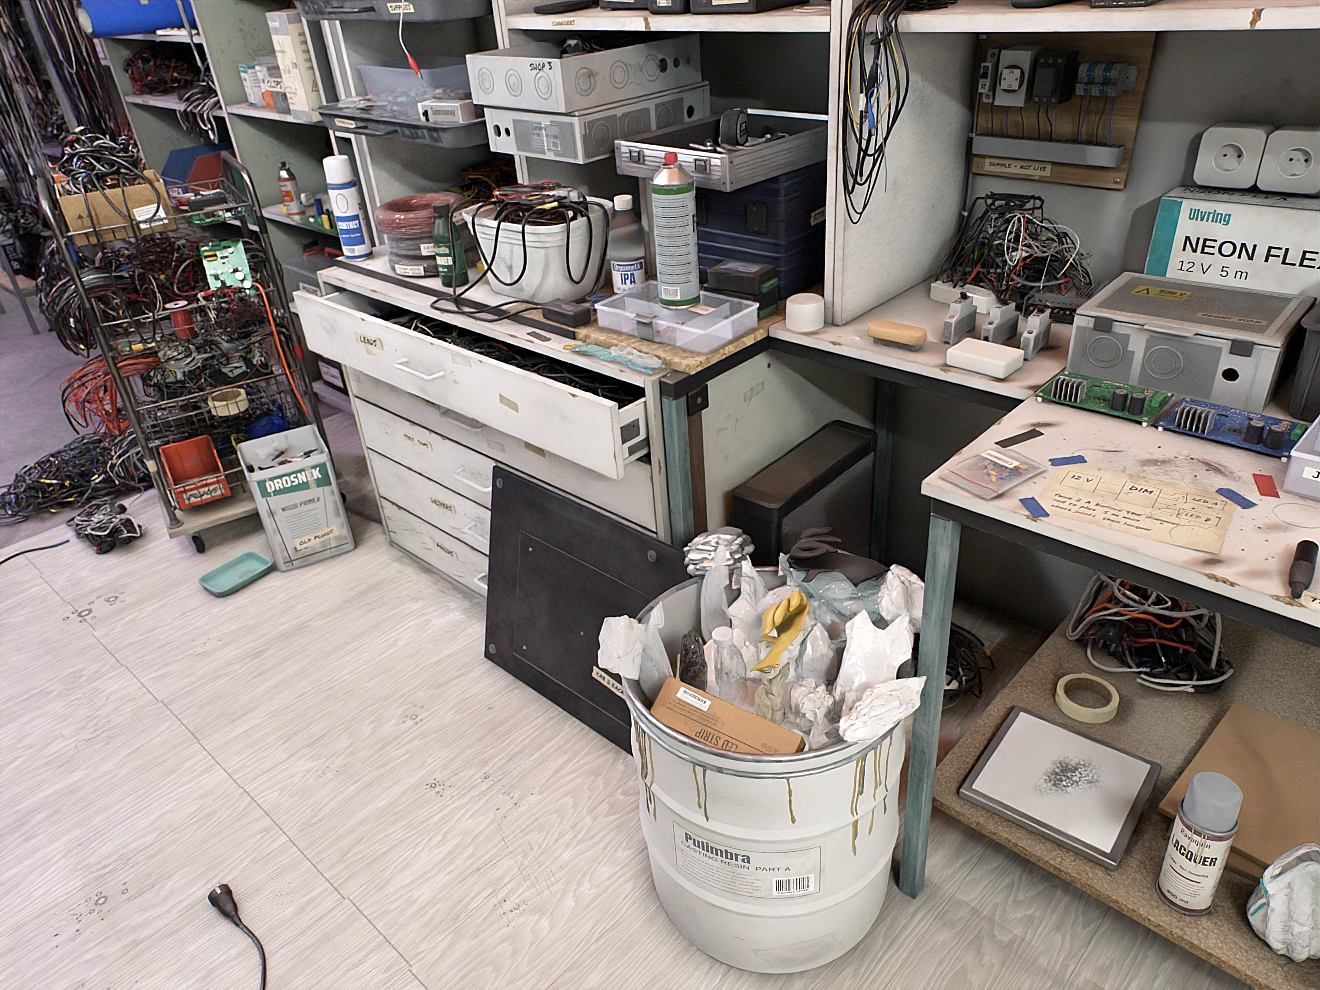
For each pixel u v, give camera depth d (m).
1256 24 1.073
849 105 1.430
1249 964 1.216
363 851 1.712
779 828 1.279
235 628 2.311
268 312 2.407
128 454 2.612
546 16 1.804
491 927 1.562
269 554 2.587
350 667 2.153
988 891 1.556
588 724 1.930
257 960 1.546
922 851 1.502
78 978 1.546
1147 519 1.066
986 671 1.996
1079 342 1.369
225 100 2.940
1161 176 1.563
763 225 1.697
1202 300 1.343
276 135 3.080
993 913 1.522
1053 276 1.634
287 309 2.471
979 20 1.269
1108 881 1.325
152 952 1.574
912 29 1.334
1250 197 1.443
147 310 2.529
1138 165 1.579
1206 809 1.188
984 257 1.619
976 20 1.271
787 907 1.362
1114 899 1.303
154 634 2.315
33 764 1.967
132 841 1.774
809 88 1.927
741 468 1.805
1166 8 1.134
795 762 1.215
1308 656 1.678
